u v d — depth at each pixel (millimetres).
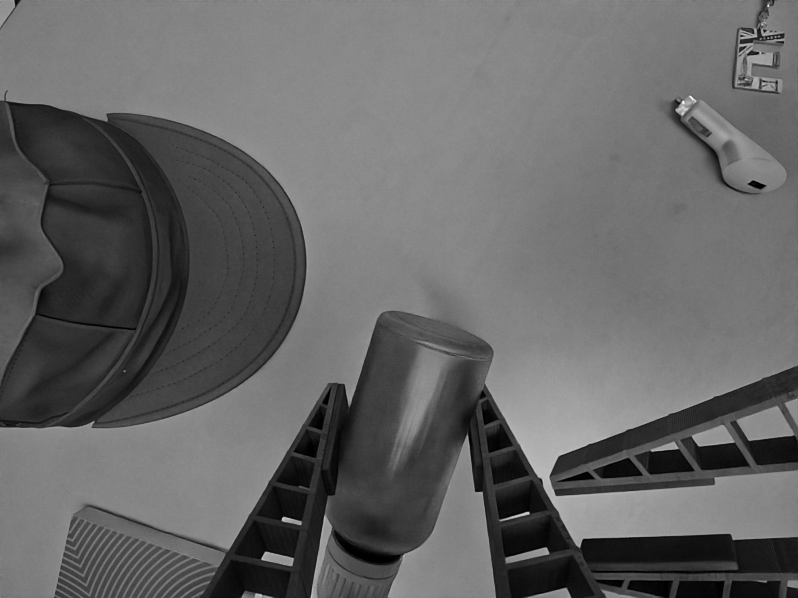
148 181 291
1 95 342
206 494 309
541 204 296
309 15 319
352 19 315
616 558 107
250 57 322
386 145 308
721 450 100
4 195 219
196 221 307
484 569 288
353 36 315
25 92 340
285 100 317
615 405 285
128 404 310
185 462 312
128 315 266
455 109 305
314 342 306
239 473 307
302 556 101
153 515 312
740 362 278
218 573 99
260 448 307
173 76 327
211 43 325
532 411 290
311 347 307
